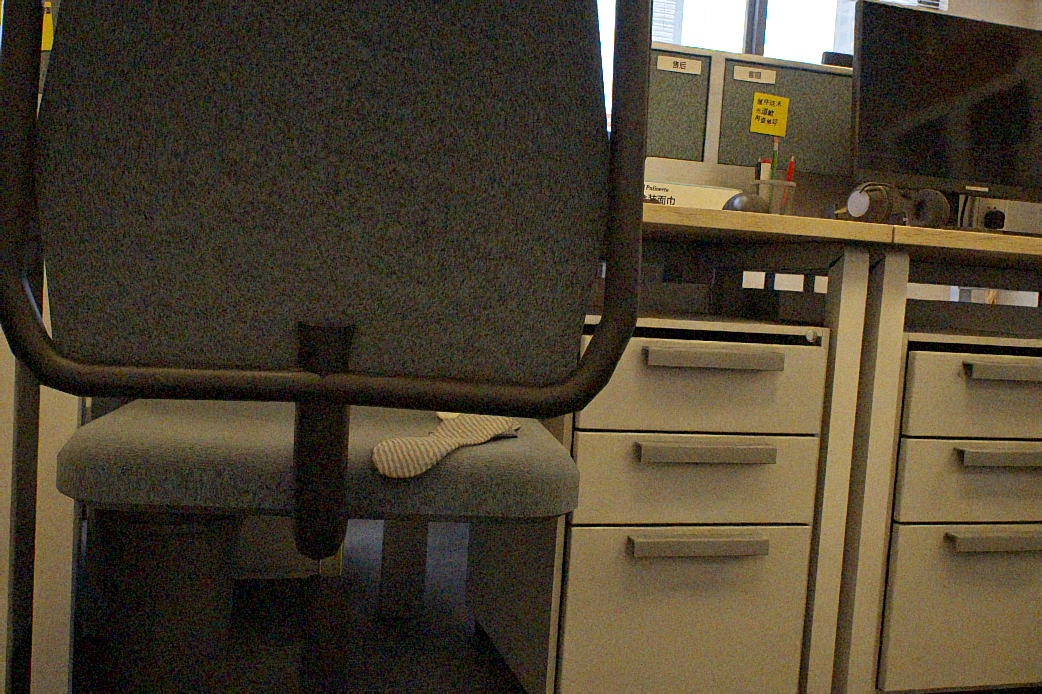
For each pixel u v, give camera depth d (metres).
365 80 0.818
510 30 0.809
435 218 0.826
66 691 1.198
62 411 1.171
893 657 1.510
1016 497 1.546
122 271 0.778
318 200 0.820
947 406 1.497
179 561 1.469
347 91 0.818
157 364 0.771
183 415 1.051
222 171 0.804
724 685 1.435
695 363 1.350
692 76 1.946
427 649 1.738
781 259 1.599
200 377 0.772
